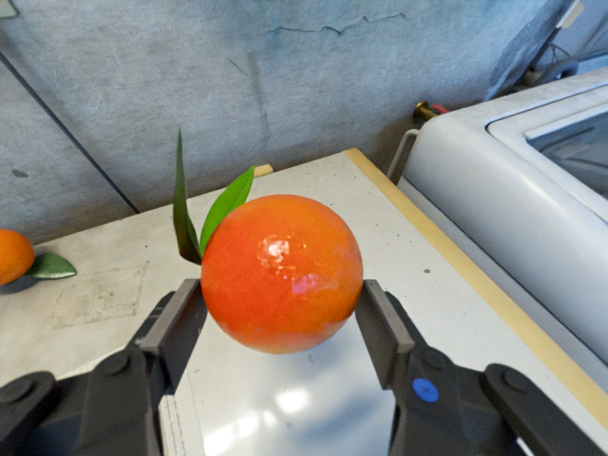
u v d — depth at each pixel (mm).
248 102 447
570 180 313
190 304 90
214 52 370
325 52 439
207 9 331
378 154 723
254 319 77
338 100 526
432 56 545
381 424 222
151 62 347
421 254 330
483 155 350
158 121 407
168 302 92
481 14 519
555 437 51
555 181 316
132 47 327
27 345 266
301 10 377
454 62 585
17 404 53
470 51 581
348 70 484
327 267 78
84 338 269
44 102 330
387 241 344
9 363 255
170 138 435
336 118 559
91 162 387
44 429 54
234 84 415
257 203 91
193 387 240
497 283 395
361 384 241
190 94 398
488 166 346
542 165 327
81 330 275
